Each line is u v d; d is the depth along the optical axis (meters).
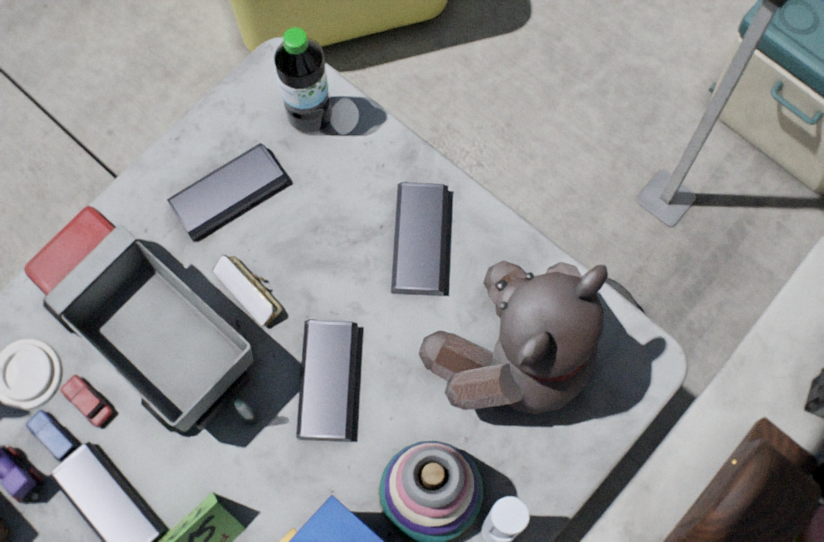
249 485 1.255
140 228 1.380
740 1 2.377
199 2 2.388
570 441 1.271
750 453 1.103
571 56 2.323
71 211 2.198
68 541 1.230
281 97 1.450
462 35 2.345
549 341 1.044
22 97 2.303
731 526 1.057
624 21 2.356
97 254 1.222
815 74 1.891
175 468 1.263
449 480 1.096
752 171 2.216
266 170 1.385
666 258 2.145
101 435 1.279
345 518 1.104
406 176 1.403
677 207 2.182
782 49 1.910
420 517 1.138
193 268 1.359
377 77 2.307
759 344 1.312
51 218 2.192
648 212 2.183
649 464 1.260
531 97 2.285
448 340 1.264
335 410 1.267
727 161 2.225
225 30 2.358
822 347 1.310
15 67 2.333
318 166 1.410
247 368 1.309
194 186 1.377
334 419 1.263
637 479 1.254
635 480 1.254
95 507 1.224
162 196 1.397
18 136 2.266
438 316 1.332
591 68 2.311
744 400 1.286
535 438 1.273
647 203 2.186
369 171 1.406
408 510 1.141
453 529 1.171
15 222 2.190
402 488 1.121
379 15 2.243
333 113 1.439
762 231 2.164
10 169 2.237
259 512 1.243
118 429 1.281
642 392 1.292
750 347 1.311
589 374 1.192
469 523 1.197
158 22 2.369
